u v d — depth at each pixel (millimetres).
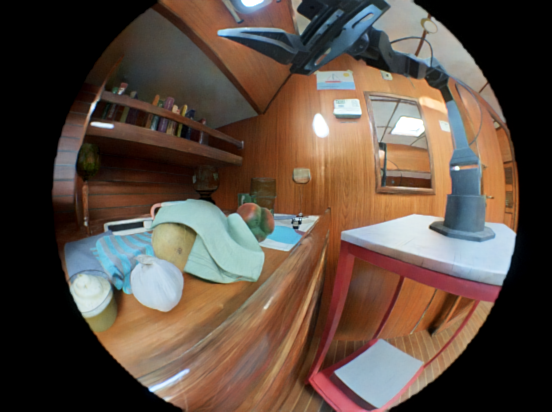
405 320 452
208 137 913
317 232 215
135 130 237
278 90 706
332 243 637
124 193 337
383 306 526
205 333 58
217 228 158
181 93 431
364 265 581
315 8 63
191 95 470
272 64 517
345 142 603
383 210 552
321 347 267
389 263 163
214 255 129
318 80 626
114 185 282
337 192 626
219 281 116
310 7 63
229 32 57
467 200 115
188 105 544
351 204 605
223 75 395
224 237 161
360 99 558
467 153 117
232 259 146
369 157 567
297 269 105
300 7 69
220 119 766
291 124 692
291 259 115
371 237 217
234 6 128
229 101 589
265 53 88
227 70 370
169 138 371
